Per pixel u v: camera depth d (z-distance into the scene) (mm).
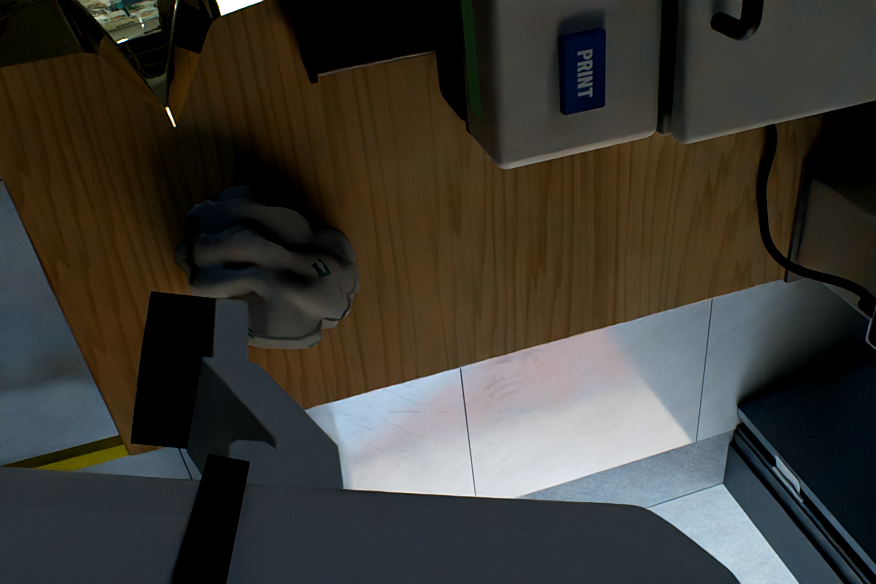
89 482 76
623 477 2057
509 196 488
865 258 511
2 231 1272
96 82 387
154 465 1609
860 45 357
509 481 1939
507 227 500
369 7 383
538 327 551
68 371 1441
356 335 511
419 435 1772
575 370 1802
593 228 519
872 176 539
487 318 534
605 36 331
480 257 506
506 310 535
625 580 85
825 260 551
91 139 400
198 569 69
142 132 406
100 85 388
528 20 322
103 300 449
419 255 493
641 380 1881
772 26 339
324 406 1652
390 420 1724
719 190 532
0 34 286
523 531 87
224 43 394
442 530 84
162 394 112
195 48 294
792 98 362
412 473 1830
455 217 485
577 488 2027
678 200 527
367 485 1810
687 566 90
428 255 494
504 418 1819
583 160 490
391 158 453
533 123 347
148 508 75
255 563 73
